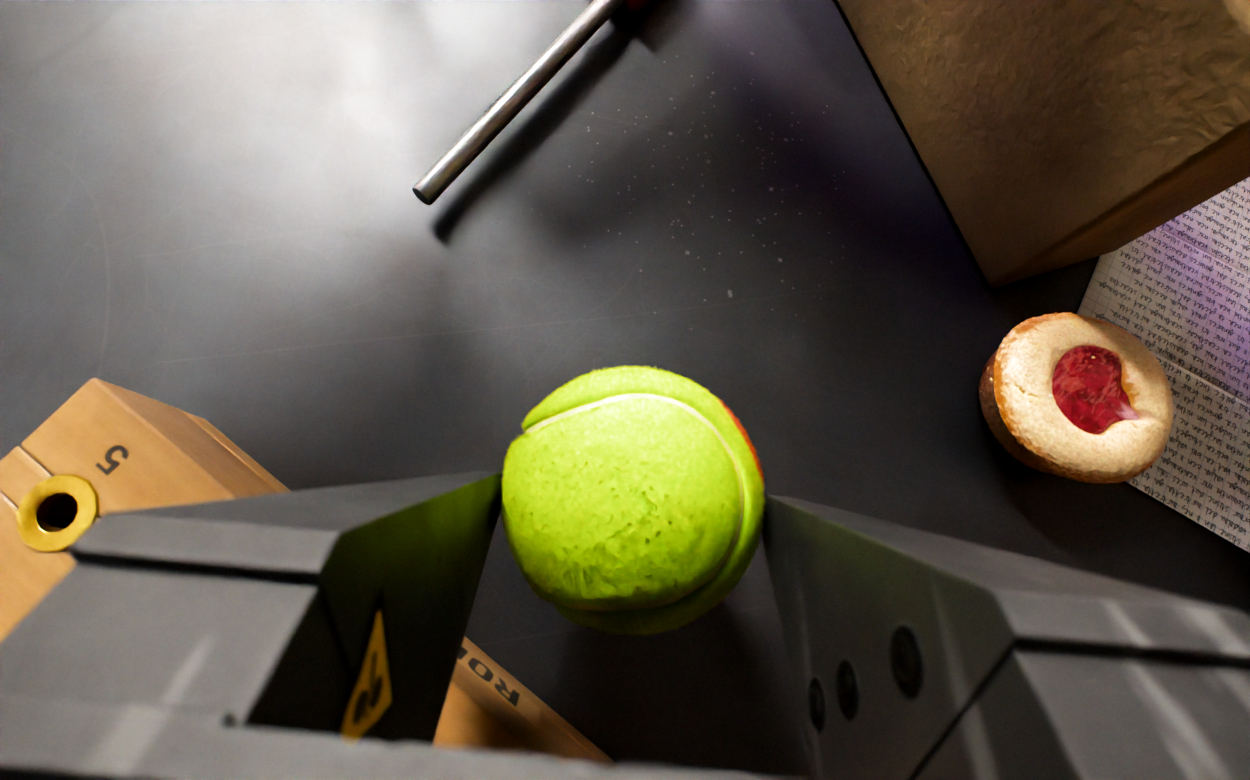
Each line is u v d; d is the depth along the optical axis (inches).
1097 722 2.05
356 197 9.80
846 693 3.64
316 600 2.34
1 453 8.39
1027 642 2.25
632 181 10.20
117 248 9.31
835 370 9.51
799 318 9.71
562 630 8.22
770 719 8.09
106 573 2.33
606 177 10.19
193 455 6.63
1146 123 7.06
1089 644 2.23
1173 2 6.48
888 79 10.75
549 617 8.26
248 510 2.78
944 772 2.65
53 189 9.50
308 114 10.16
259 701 2.00
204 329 9.05
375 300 9.34
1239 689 2.18
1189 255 10.46
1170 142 6.88
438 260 9.59
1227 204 10.81
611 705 8.01
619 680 8.10
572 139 10.35
